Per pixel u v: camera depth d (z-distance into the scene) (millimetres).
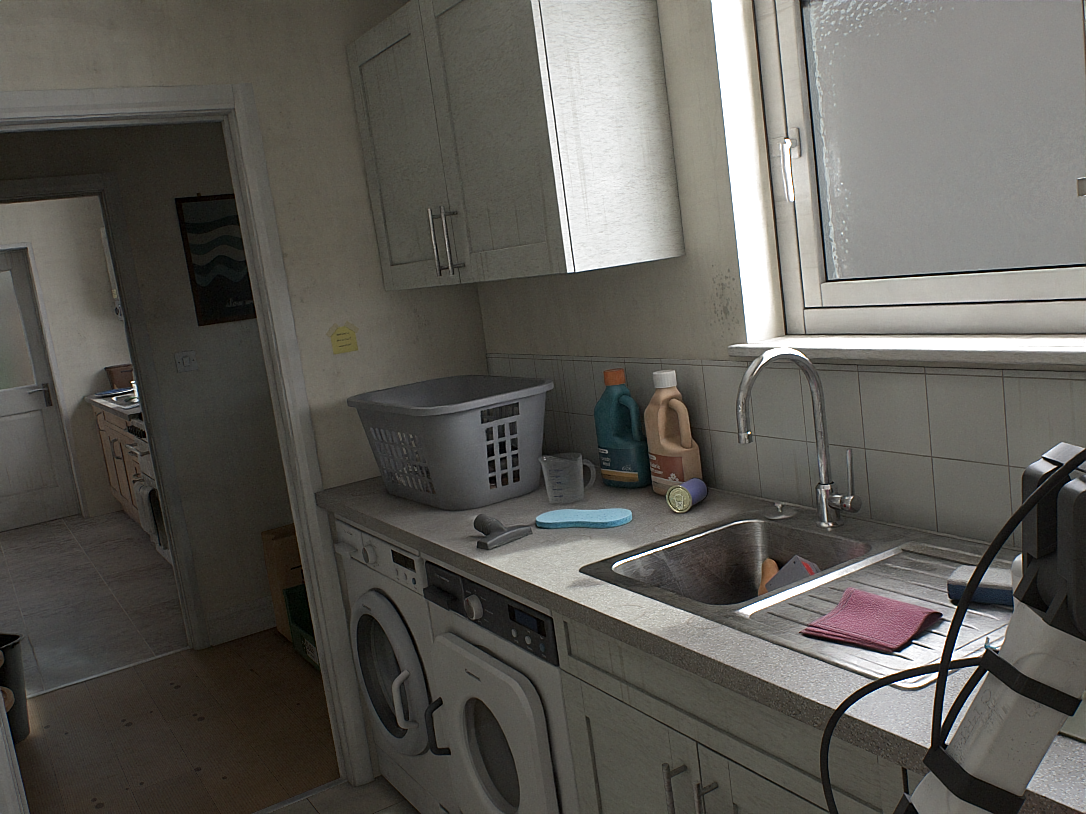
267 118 2753
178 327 4244
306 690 3763
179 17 2618
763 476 2158
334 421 2904
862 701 1216
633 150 2149
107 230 4112
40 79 2459
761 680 1314
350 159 2883
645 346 2439
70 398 7417
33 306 7461
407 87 2561
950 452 1737
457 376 2905
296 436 2839
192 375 4286
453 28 2300
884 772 1212
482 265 2390
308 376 2857
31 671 4379
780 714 1357
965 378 1682
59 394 7376
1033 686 766
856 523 1900
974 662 810
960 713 1156
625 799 1781
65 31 2481
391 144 2711
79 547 6605
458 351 3102
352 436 2937
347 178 2882
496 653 2123
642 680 1655
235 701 3752
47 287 7293
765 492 2163
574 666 1829
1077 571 732
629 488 2413
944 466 1753
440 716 2485
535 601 1822
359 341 2931
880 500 1892
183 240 4215
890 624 1405
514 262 2258
